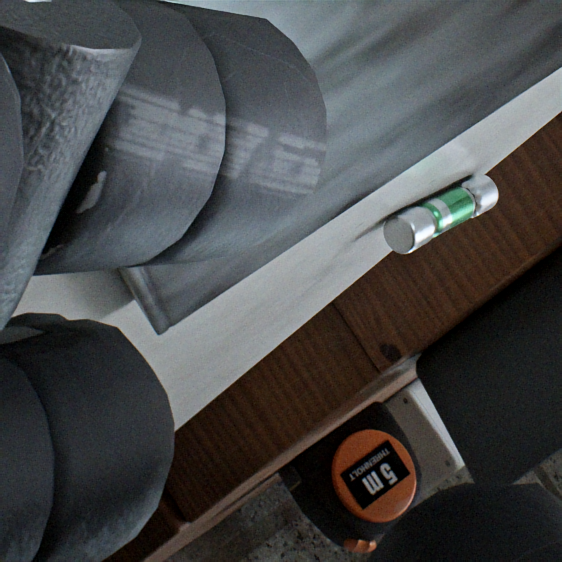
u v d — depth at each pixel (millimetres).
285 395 689
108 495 83
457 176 478
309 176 84
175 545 821
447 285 633
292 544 997
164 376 451
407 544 91
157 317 297
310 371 680
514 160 609
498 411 678
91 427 83
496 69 295
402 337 648
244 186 78
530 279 668
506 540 88
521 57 301
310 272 456
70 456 81
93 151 68
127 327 343
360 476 828
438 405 697
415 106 276
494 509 91
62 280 265
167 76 72
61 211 68
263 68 80
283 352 687
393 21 210
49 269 71
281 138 80
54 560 82
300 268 435
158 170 71
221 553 950
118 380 87
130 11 73
